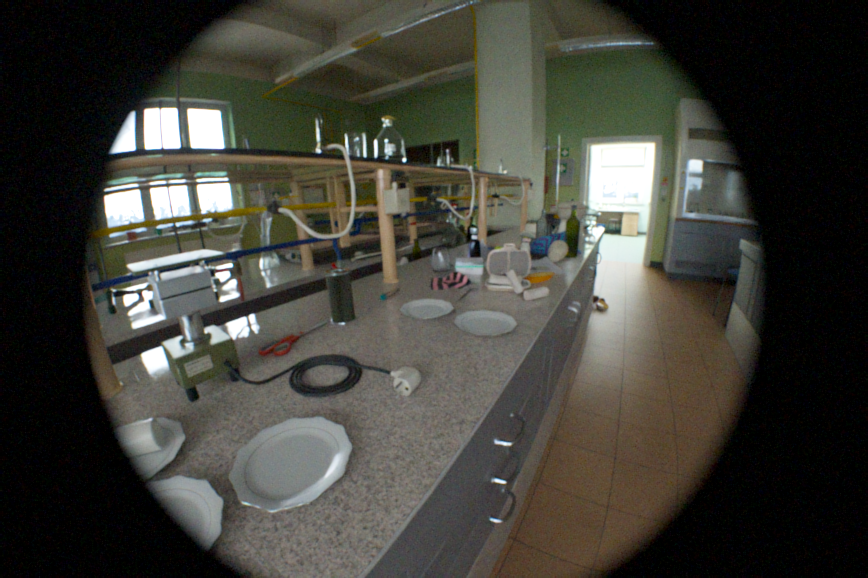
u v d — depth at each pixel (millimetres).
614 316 2903
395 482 347
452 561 523
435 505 350
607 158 8503
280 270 1538
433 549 432
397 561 291
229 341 537
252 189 5287
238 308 1132
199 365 496
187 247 4422
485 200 1871
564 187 5241
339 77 5931
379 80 6283
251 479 339
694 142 3382
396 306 941
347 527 291
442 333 740
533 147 3019
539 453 1269
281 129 5555
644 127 4272
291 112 5658
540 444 1240
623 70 4171
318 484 335
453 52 5076
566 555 912
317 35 3926
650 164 7864
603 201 9053
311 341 728
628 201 8645
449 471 369
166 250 4172
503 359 611
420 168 1283
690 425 1419
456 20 3992
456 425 438
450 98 5946
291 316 896
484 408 471
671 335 2426
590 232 2486
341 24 3916
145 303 1084
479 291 1052
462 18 3936
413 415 463
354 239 2211
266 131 5314
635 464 1253
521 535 1012
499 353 635
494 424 504
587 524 1017
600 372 2004
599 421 1556
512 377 558
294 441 406
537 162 3204
